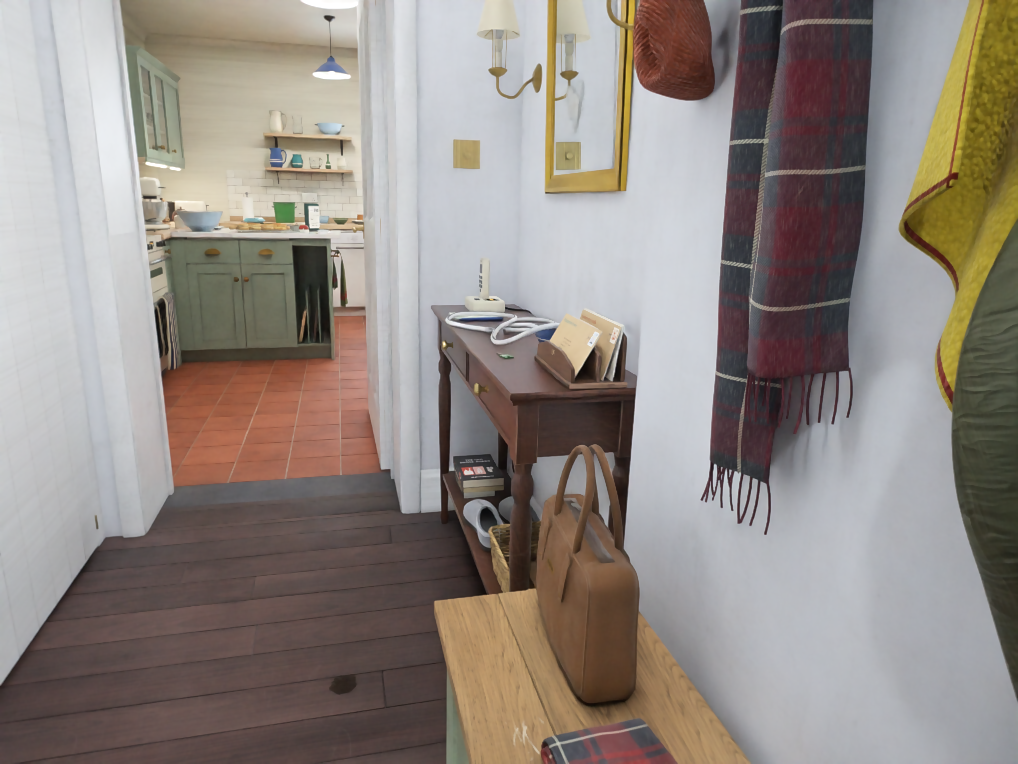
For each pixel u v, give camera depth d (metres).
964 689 0.576
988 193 0.485
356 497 2.606
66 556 1.935
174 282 4.463
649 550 1.174
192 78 6.317
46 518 1.816
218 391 3.987
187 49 6.247
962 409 0.429
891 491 0.646
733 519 0.914
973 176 0.493
